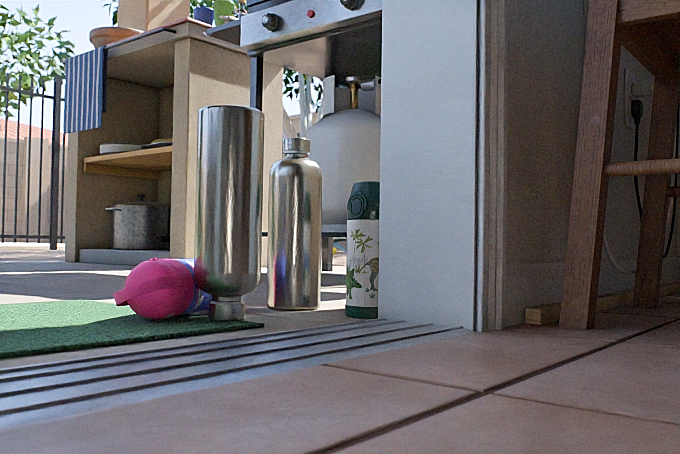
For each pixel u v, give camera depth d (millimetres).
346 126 1902
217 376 474
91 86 2602
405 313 827
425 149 814
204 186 782
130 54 2547
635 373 523
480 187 770
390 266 843
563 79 1000
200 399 416
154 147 2574
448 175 793
